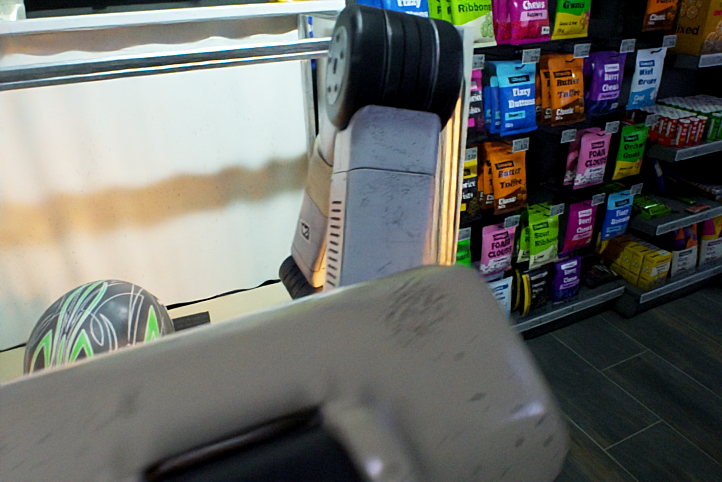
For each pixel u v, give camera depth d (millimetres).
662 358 2278
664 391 2104
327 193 572
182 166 1227
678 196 2532
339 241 440
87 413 99
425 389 114
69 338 871
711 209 2417
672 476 1756
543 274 2259
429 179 438
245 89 1222
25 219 1133
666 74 2487
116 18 842
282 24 1191
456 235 819
